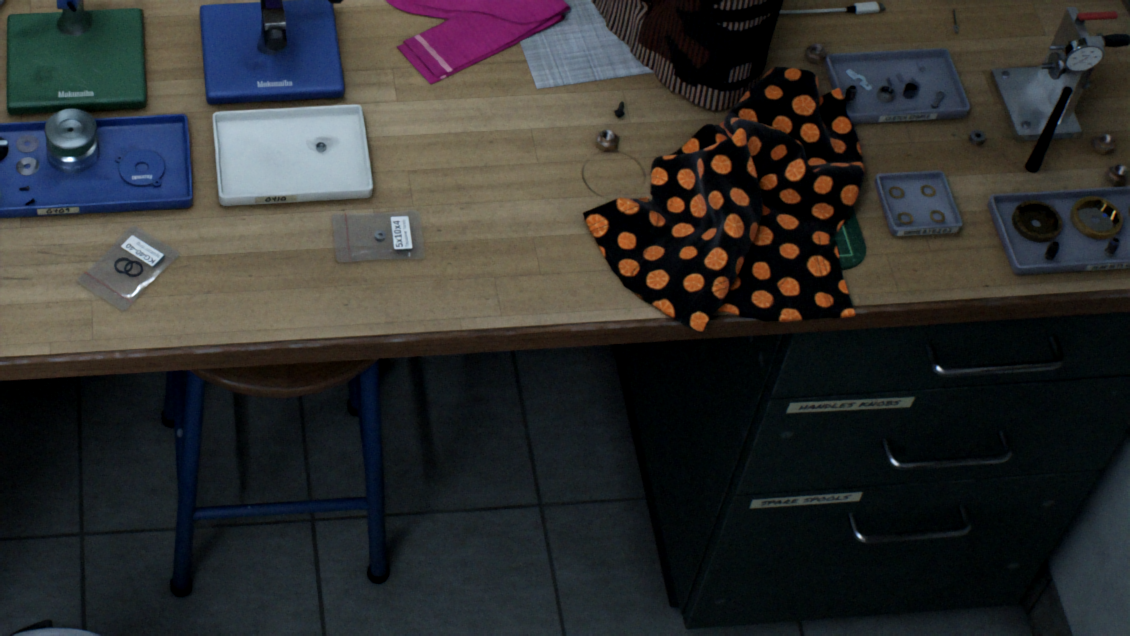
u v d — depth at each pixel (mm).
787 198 1981
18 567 2617
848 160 2026
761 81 2063
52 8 2162
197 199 1997
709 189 1946
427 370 2819
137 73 2078
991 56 2131
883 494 2258
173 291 1926
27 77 2073
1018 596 2487
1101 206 1996
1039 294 1933
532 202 1999
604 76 2106
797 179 1969
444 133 2055
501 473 2714
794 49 2135
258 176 2012
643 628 2570
